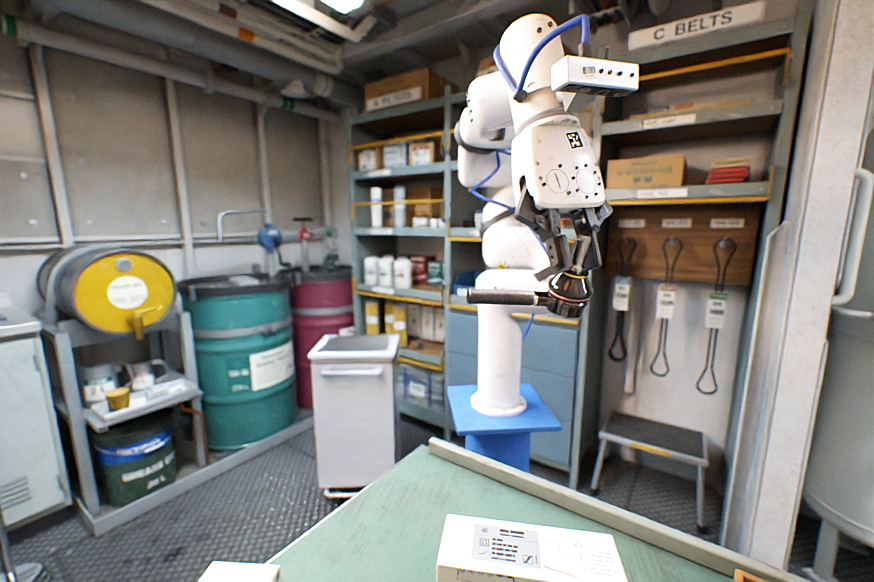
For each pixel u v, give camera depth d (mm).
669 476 1974
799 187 1127
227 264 2665
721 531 1535
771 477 1141
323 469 1739
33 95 1820
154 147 2230
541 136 442
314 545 432
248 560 1485
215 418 2138
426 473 556
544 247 822
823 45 1043
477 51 2262
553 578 290
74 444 1627
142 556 1504
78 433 1624
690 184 1771
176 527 1647
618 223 1835
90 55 1800
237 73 2564
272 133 2805
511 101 481
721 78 1634
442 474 554
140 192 2197
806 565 1460
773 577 371
